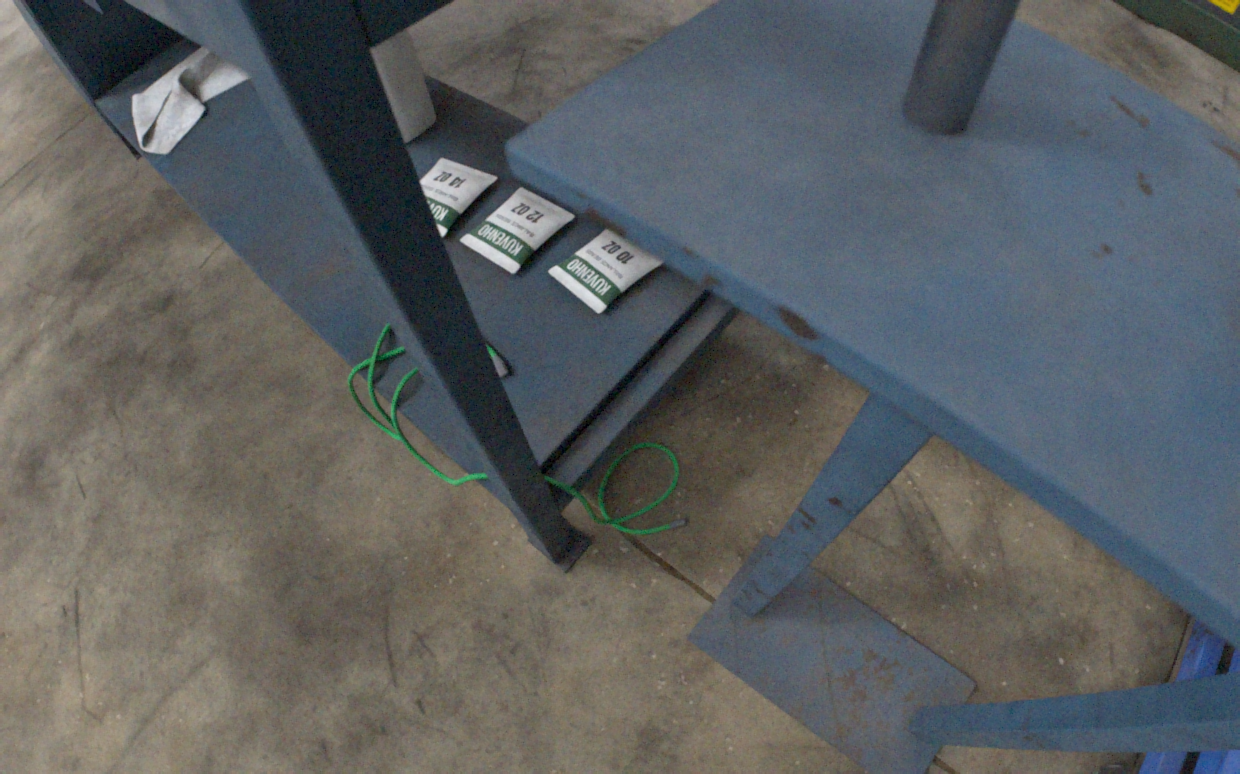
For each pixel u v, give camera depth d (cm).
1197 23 166.9
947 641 85.6
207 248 128.3
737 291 17.1
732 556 93.5
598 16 167.3
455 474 100.9
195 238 130.3
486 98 148.9
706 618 88.4
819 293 16.3
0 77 192.6
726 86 20.7
